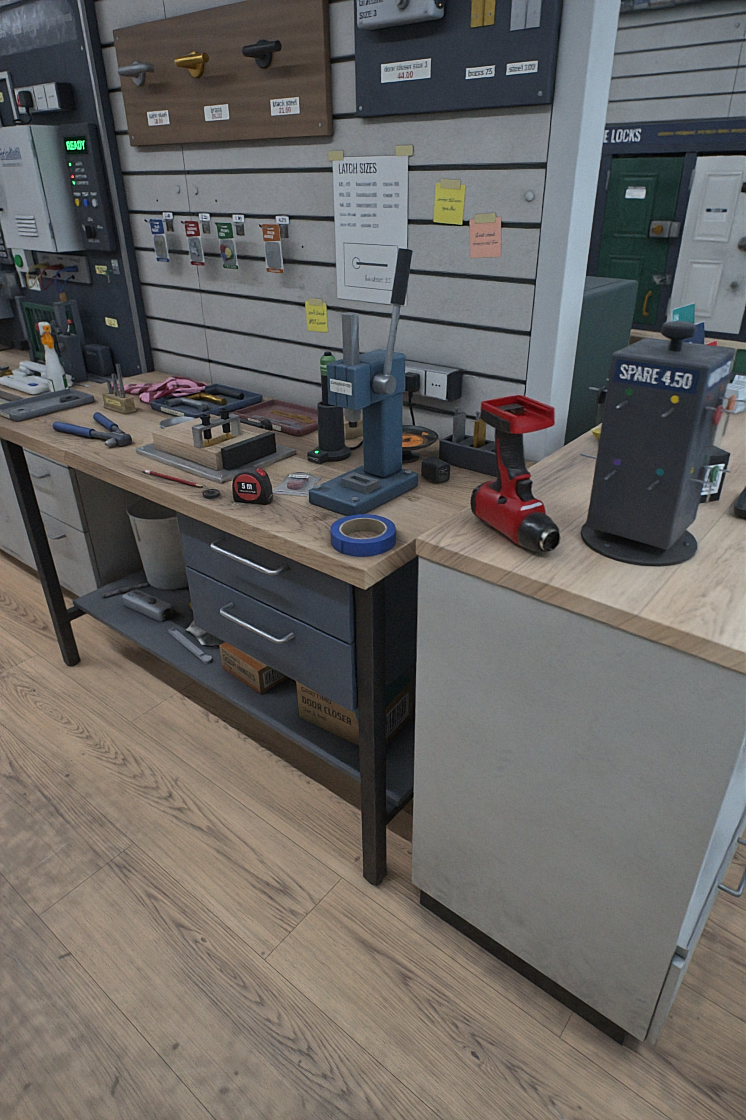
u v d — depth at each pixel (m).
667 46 3.327
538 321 1.395
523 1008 1.341
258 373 1.984
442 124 1.363
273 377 1.949
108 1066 1.262
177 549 2.245
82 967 1.421
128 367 2.314
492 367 1.501
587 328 1.676
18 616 2.563
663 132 3.141
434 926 1.490
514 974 1.398
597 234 3.491
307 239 1.684
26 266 2.418
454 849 1.340
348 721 1.655
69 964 1.427
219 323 2.005
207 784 1.845
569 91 1.199
